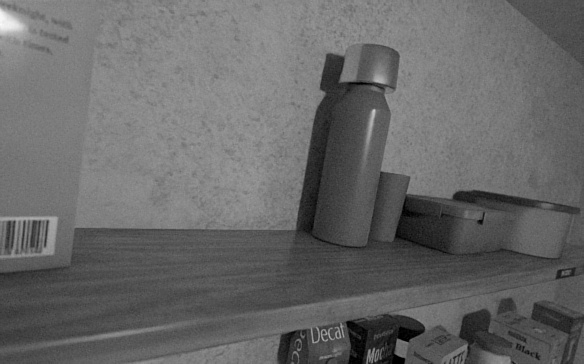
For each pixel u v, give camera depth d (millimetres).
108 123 381
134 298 242
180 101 420
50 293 230
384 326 604
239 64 454
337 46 539
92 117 372
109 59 372
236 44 448
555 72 982
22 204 246
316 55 520
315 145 546
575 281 1253
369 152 482
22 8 228
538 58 912
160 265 310
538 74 926
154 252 340
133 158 401
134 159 402
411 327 668
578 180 1227
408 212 611
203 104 437
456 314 892
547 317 882
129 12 375
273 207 521
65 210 265
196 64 424
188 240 398
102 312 217
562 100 1040
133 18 378
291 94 506
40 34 236
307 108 526
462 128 768
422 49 650
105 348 198
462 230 550
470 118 779
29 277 247
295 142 524
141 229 411
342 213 488
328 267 385
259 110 482
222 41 437
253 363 549
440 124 720
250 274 324
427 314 814
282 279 325
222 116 453
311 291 308
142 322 214
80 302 225
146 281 272
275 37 477
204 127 442
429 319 822
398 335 667
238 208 488
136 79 390
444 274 435
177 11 402
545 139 1018
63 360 187
